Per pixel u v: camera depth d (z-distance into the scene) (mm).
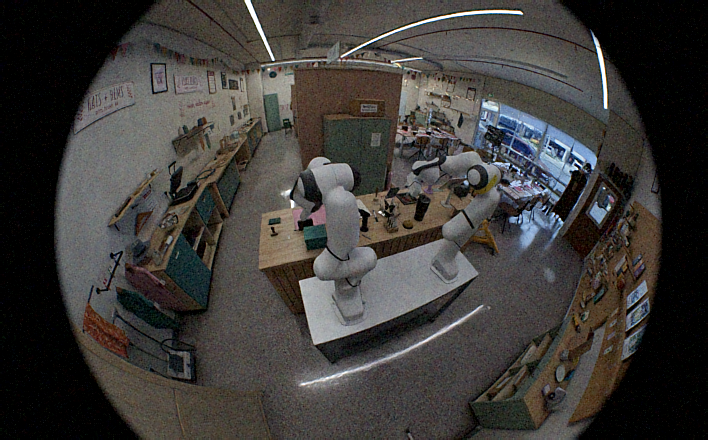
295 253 1152
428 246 1239
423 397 1097
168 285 1083
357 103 1999
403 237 1337
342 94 2161
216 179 2297
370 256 684
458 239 856
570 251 2380
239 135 4287
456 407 964
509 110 4564
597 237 1685
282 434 769
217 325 1444
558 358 540
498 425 534
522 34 878
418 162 974
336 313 860
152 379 197
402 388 1182
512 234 2745
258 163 4587
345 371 1307
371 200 1639
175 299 1084
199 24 792
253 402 823
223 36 1686
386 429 886
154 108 989
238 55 3406
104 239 459
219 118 3334
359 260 667
